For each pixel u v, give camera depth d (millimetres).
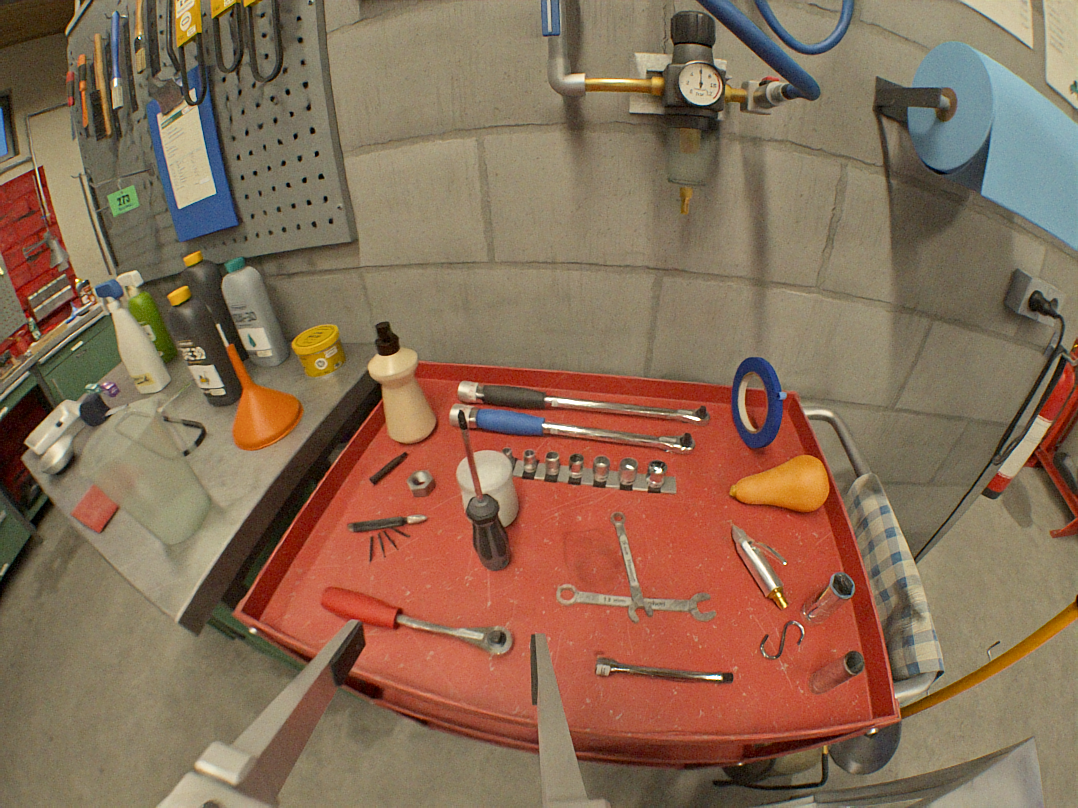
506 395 583
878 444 622
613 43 352
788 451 497
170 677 792
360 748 762
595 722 265
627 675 296
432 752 776
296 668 817
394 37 374
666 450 511
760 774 476
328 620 336
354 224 562
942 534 737
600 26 341
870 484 392
